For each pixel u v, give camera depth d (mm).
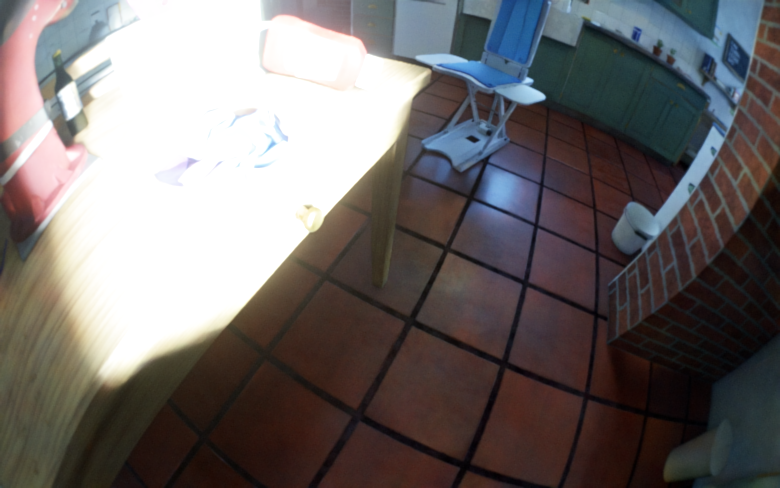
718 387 537
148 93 333
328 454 643
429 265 1106
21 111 116
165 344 206
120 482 370
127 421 161
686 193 885
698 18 931
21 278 136
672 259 652
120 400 155
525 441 665
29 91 121
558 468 585
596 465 560
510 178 1515
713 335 525
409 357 861
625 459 540
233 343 840
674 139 1679
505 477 594
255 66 415
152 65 292
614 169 1717
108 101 442
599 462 565
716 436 246
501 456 640
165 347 206
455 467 626
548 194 1447
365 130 365
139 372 178
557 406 733
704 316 530
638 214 1181
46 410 68
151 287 173
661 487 362
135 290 169
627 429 623
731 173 395
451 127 1720
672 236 687
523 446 655
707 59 1200
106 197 233
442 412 743
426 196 1370
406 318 957
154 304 165
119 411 152
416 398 772
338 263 1095
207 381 739
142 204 229
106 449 124
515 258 1145
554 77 2046
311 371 810
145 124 343
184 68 308
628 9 1572
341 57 348
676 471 342
